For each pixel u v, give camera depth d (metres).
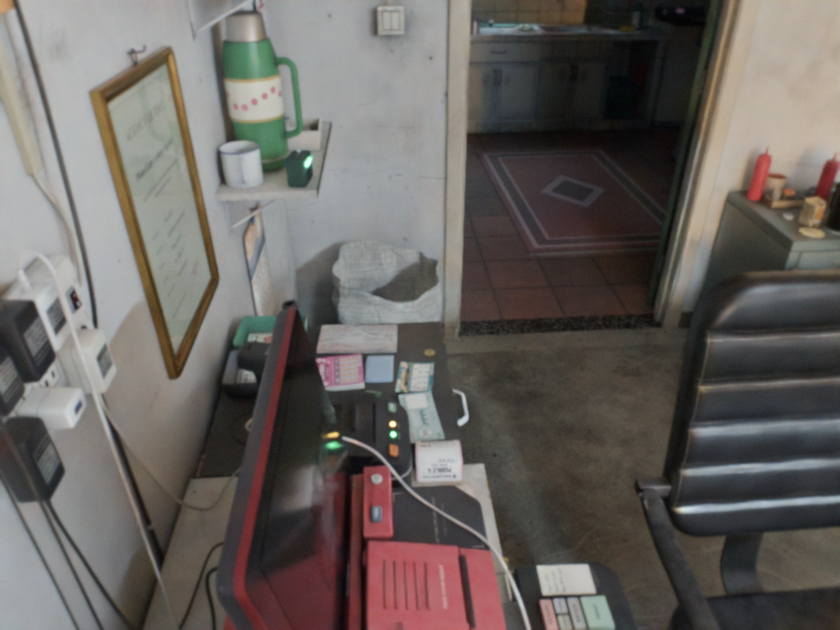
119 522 0.822
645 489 1.154
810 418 1.104
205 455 1.130
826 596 1.167
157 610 0.873
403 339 1.439
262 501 0.486
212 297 1.247
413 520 0.861
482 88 5.139
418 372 1.333
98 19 0.817
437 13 2.047
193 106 1.229
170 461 1.024
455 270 2.564
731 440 1.101
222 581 0.423
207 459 1.121
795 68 2.221
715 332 1.010
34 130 0.656
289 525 0.541
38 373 0.534
